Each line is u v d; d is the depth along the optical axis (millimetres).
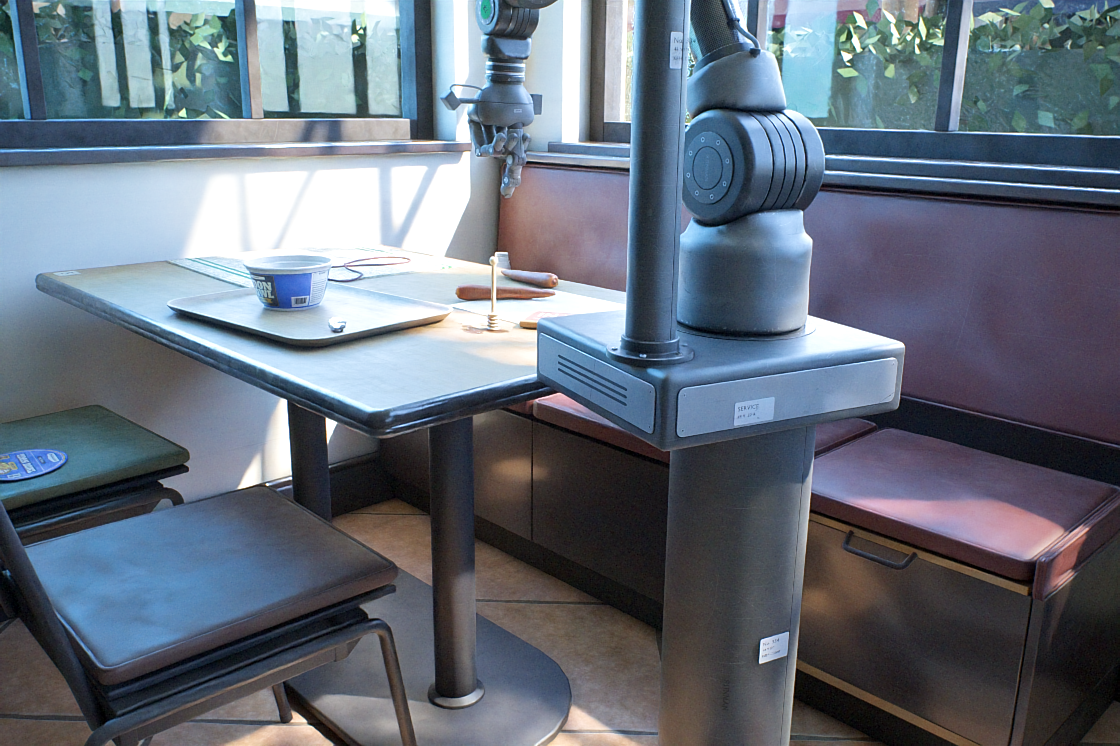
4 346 1935
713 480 1103
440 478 1607
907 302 1885
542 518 2167
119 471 1600
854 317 1965
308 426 1946
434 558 1659
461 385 1184
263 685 1153
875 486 1621
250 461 2366
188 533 1359
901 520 1520
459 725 1663
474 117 1467
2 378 1944
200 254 2175
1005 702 1453
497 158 2671
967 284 1792
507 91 1446
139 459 1637
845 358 1026
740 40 1075
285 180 2281
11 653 1905
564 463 2080
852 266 1955
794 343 1053
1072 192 1633
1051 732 1543
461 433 1590
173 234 2124
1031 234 1703
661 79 902
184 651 1092
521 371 1248
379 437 1087
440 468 1602
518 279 1860
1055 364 1692
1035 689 1434
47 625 1004
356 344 1375
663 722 1247
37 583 990
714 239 1063
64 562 1264
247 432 2345
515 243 2672
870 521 1551
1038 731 1490
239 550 1296
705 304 1080
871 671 1614
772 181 1040
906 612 1547
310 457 1964
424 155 2538
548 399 2100
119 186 2026
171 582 1220
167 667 1097
